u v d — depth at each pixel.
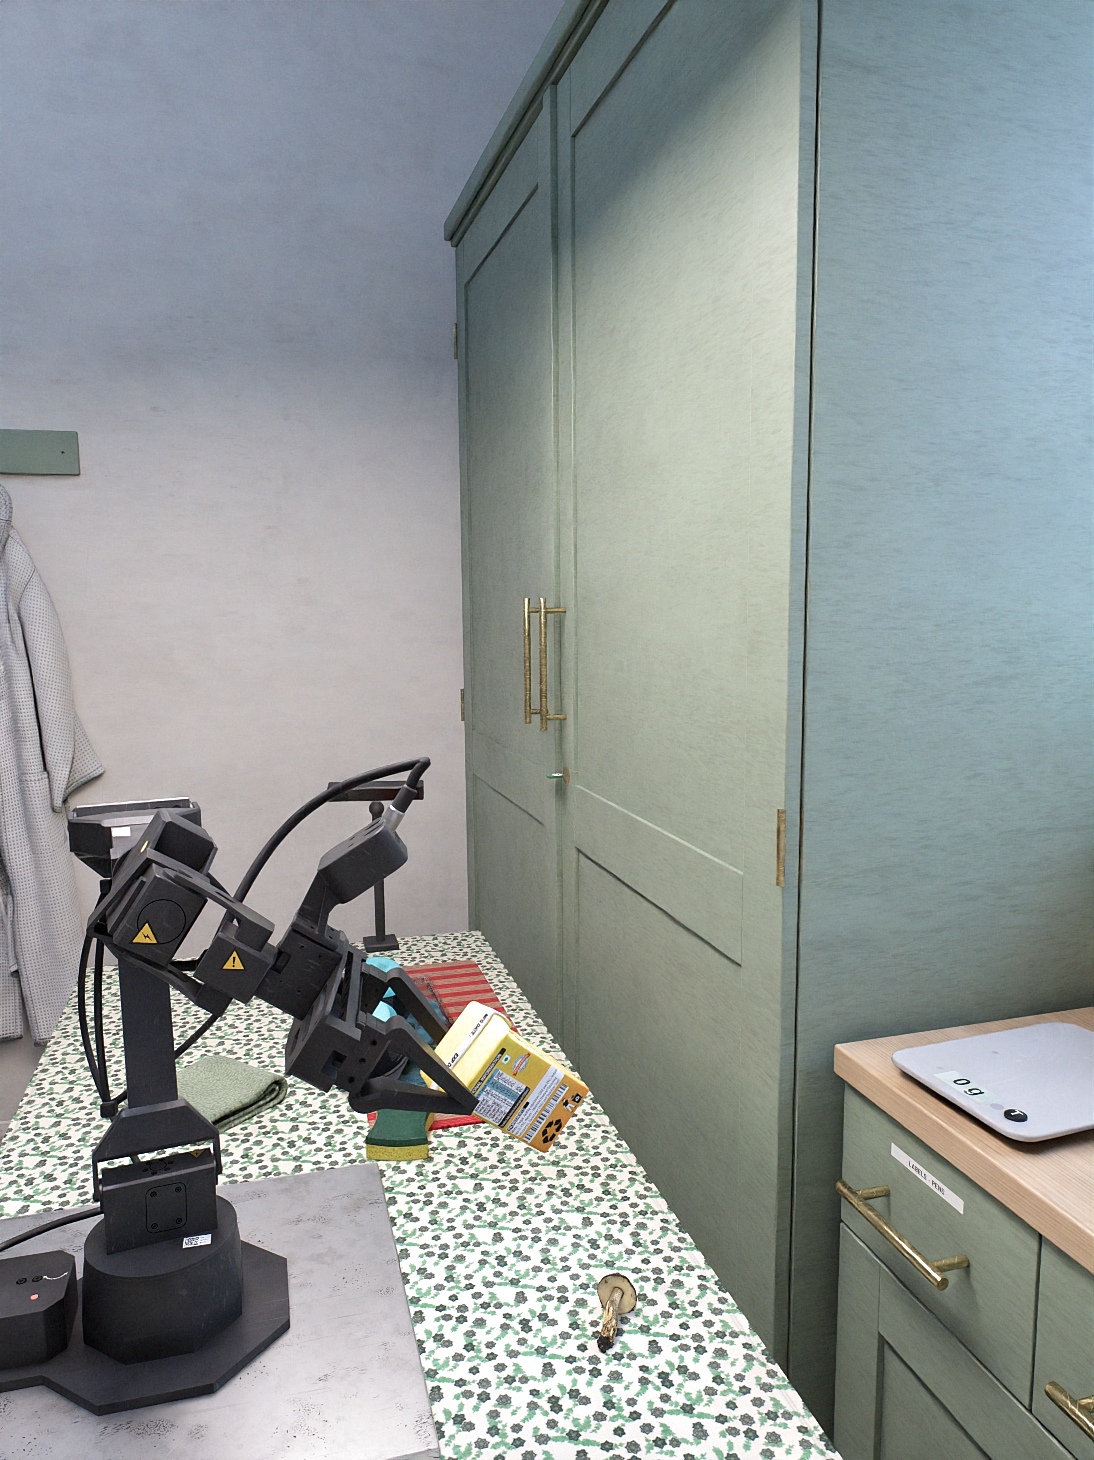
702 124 1.122
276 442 2.320
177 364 2.243
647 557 1.328
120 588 2.265
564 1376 0.843
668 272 1.225
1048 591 1.059
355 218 2.310
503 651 2.073
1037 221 1.003
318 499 2.361
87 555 2.239
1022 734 1.072
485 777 2.250
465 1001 1.627
